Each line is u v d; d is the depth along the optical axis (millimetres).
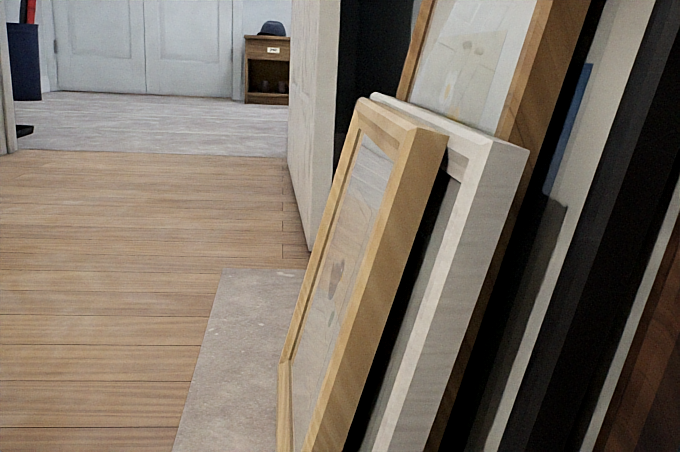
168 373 664
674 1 254
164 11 4316
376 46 1472
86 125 2640
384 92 1340
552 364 294
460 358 376
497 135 347
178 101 4073
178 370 671
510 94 341
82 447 535
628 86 282
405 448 341
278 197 1503
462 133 337
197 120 3038
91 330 754
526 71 332
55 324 765
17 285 881
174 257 1033
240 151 2157
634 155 267
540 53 329
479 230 309
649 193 272
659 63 258
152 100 4051
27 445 534
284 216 1330
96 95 4228
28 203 1330
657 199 273
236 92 4492
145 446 540
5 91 1855
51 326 760
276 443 533
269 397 625
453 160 348
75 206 1325
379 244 368
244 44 4416
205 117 3184
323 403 397
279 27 4118
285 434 526
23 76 3525
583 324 288
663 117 263
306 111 1162
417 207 364
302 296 635
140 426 568
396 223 366
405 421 337
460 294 318
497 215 308
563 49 329
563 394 298
